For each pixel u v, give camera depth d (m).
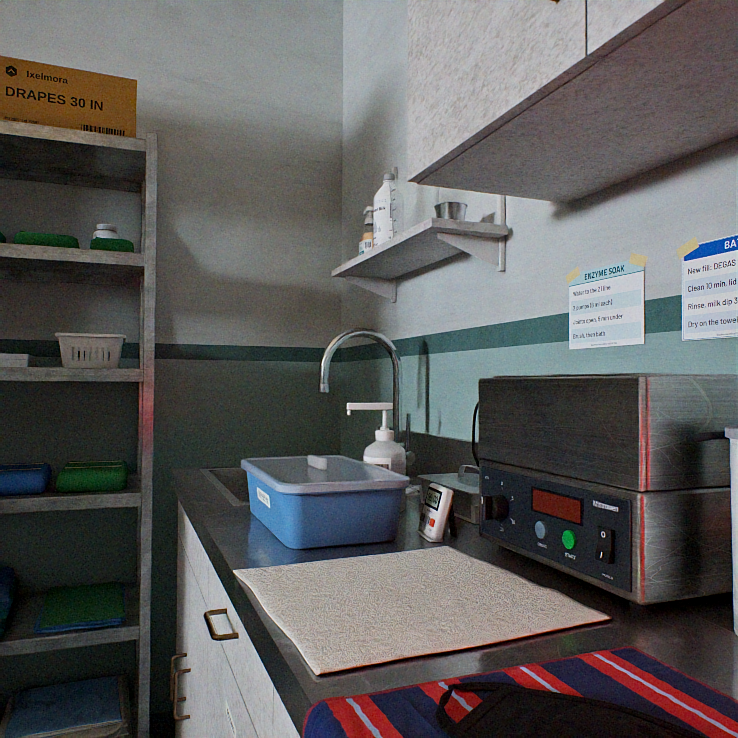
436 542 0.912
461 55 0.857
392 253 1.477
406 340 1.763
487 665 0.512
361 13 2.134
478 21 0.817
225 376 2.138
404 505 1.132
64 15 1.984
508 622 0.592
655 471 0.622
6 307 1.913
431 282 1.626
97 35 2.017
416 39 0.990
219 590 0.992
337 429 2.273
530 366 1.229
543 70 0.689
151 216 1.688
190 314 2.101
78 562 1.969
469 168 0.949
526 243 1.247
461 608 0.629
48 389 1.949
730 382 0.659
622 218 1.009
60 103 1.665
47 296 1.952
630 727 0.397
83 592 1.851
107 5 2.029
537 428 0.768
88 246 1.996
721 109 0.742
